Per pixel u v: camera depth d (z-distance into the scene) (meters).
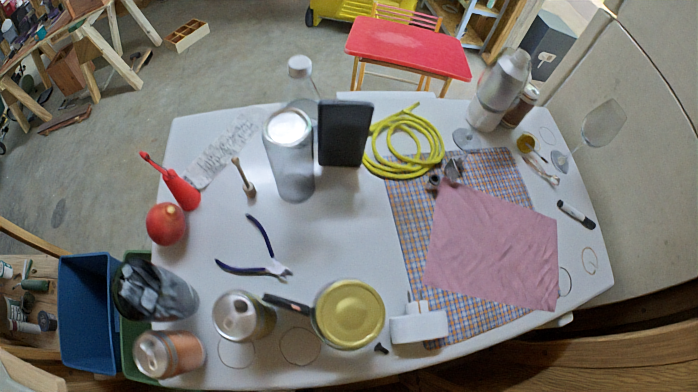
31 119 1.362
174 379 0.326
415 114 0.570
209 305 0.386
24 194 1.129
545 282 0.455
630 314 0.645
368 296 0.286
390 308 0.418
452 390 0.575
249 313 0.285
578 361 0.552
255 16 2.033
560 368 0.614
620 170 0.491
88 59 1.144
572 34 1.597
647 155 0.400
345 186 0.494
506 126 0.587
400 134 0.554
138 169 1.351
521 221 0.502
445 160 0.539
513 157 0.568
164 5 2.138
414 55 0.970
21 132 1.328
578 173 0.587
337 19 1.911
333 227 0.462
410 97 0.628
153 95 1.583
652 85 0.340
